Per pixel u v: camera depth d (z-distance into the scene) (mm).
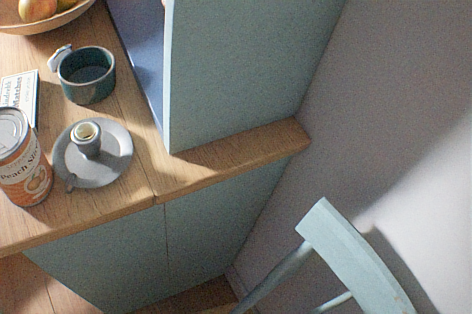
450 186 314
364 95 395
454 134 294
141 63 515
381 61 353
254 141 493
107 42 565
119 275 681
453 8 248
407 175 368
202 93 383
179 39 301
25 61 511
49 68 482
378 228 440
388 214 415
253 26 332
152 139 466
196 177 444
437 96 300
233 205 644
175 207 525
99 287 691
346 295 439
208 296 1175
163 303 1130
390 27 324
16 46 529
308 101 501
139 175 431
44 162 369
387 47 338
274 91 450
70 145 432
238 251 1012
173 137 425
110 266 610
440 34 272
